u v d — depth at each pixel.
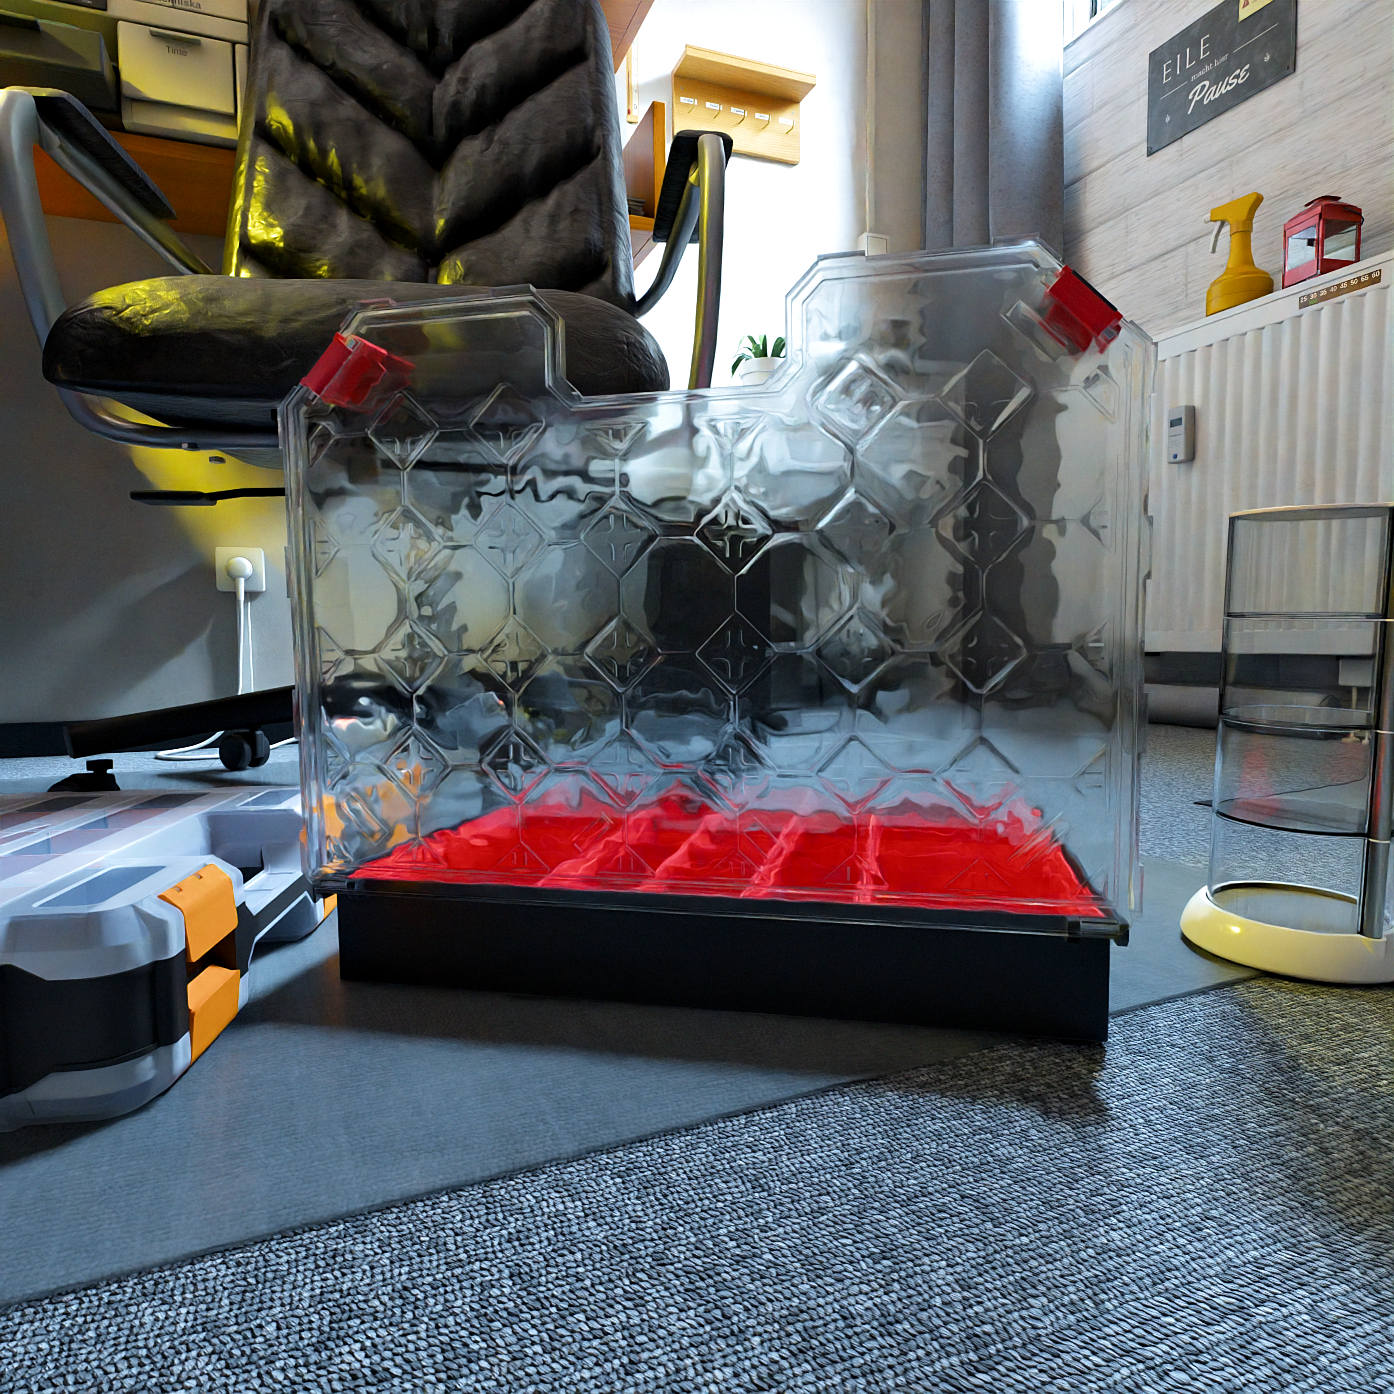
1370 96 1.545
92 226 1.493
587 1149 0.338
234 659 1.606
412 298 0.770
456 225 1.211
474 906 0.477
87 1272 0.275
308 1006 0.471
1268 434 1.582
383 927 0.490
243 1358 0.241
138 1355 0.243
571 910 0.465
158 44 1.252
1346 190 1.585
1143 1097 0.371
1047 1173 0.320
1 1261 0.280
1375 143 1.540
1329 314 1.480
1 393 1.462
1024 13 2.070
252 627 1.614
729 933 0.448
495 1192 0.312
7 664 1.487
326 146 1.202
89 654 1.527
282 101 1.200
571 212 1.210
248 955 0.452
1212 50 1.802
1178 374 1.749
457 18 1.286
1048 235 2.100
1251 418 1.609
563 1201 0.307
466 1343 0.246
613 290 1.200
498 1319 0.254
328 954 0.548
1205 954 0.533
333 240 1.160
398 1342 0.246
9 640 1.486
